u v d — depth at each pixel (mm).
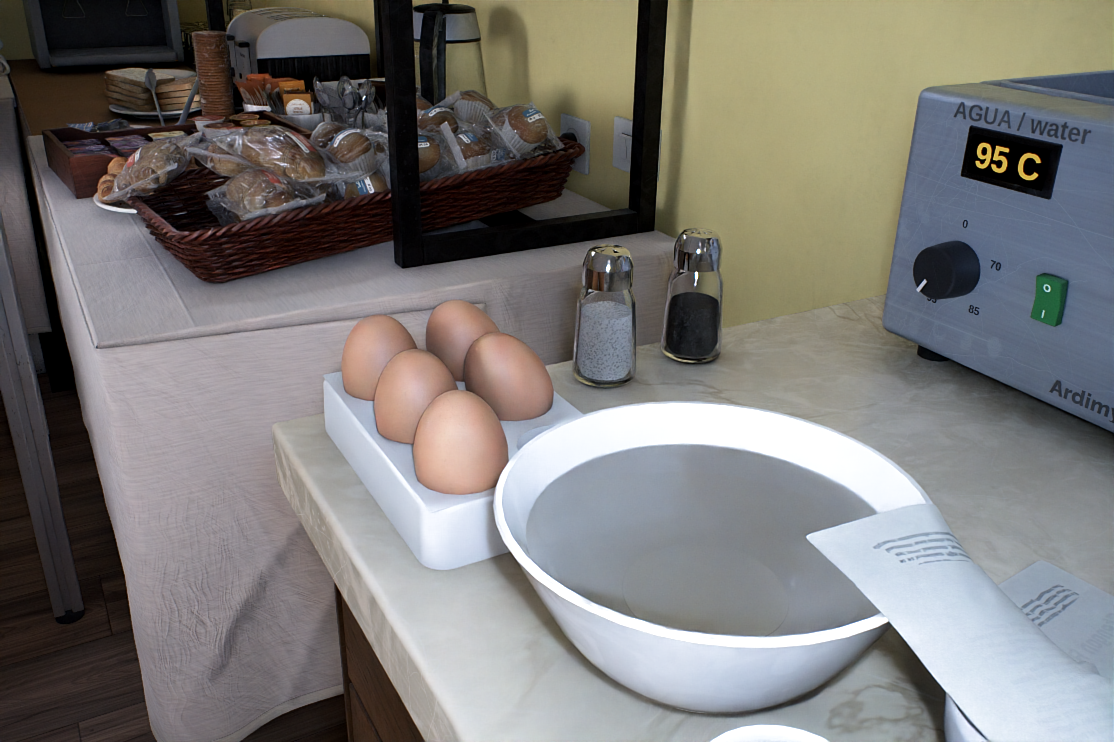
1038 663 287
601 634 311
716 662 298
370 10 2318
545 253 1271
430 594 418
